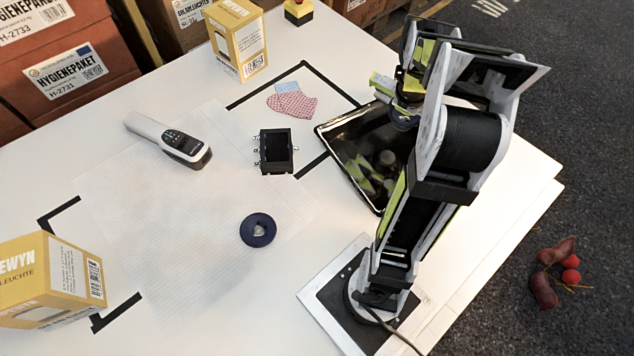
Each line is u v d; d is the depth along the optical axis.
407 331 0.570
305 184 0.730
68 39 0.931
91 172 0.733
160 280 0.621
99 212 0.686
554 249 1.348
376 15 1.966
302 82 0.885
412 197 0.389
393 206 0.366
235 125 0.807
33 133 0.783
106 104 0.832
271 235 0.637
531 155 0.783
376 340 0.548
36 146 0.765
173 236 0.664
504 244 0.675
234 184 0.726
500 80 0.300
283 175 0.740
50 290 0.458
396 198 0.358
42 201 0.696
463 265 0.648
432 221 0.403
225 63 0.859
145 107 0.830
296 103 0.839
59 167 0.738
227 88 0.868
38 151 0.758
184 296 0.607
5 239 0.654
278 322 0.589
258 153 0.768
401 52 0.494
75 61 0.982
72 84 1.022
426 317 0.583
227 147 0.774
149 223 0.676
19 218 0.676
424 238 0.427
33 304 0.460
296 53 0.942
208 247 0.654
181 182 0.725
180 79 0.881
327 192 0.722
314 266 0.641
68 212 0.685
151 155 0.759
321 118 0.825
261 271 0.634
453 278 0.635
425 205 0.394
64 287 0.491
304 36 0.979
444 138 0.271
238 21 0.740
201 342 0.571
